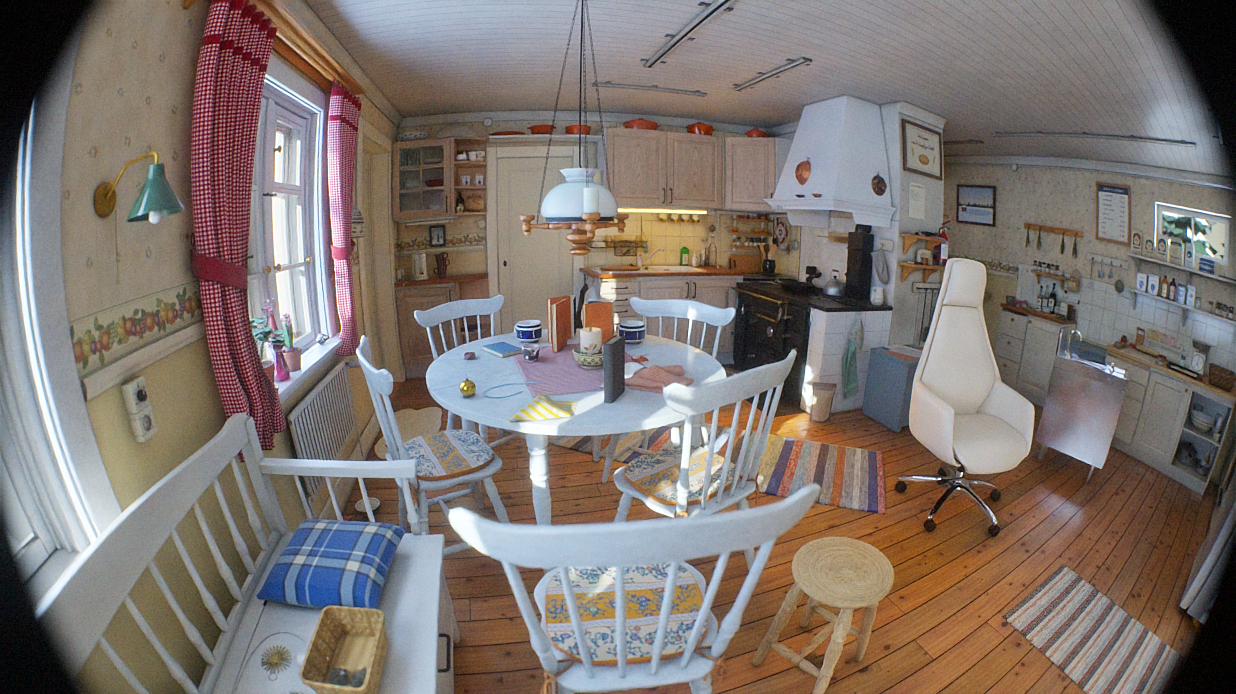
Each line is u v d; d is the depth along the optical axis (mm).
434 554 1183
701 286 4206
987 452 1661
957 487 1922
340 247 2067
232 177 961
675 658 887
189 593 707
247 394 1112
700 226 4685
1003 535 1679
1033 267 3311
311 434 1697
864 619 1153
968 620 1251
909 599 1450
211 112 759
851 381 3265
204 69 687
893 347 3173
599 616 993
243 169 1004
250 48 852
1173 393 1575
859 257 3369
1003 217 3665
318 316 2102
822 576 1106
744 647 1360
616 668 862
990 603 1294
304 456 1591
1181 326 1680
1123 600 939
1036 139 2536
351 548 1009
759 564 759
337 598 863
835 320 3098
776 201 3569
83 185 408
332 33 1613
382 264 3659
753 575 771
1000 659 1011
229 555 966
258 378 1162
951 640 1185
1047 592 1215
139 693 309
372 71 2304
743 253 4888
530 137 3841
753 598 1597
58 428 363
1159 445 1684
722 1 1666
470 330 4091
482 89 3104
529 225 1820
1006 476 2187
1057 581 1248
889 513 2041
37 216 280
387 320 3797
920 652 1179
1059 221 2956
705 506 1488
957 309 2016
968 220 4152
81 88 312
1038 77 1481
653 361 2017
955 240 4407
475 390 1594
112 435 547
